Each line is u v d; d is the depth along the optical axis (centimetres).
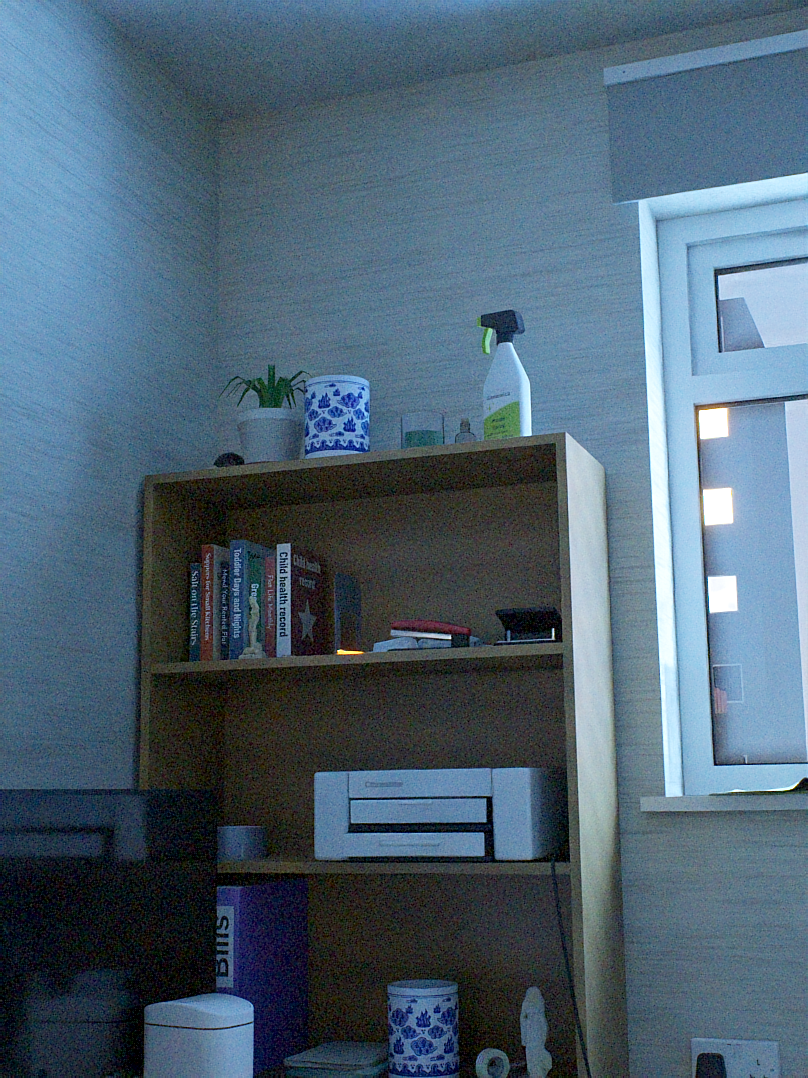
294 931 267.0
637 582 264.7
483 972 260.0
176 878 231.3
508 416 252.1
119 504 262.5
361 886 270.7
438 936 264.0
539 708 264.1
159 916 225.5
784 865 247.9
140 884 221.0
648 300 278.0
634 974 253.8
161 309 282.6
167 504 271.4
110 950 211.9
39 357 242.2
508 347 256.2
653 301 283.2
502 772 233.1
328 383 259.6
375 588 279.3
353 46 282.4
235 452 298.6
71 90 257.9
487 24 275.1
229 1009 211.7
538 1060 239.1
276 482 267.4
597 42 282.3
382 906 268.7
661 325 289.9
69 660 243.8
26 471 236.3
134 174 276.7
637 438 269.0
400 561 278.4
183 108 297.7
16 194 239.5
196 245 298.5
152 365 277.6
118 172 271.1
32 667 233.7
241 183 308.5
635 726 260.7
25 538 234.6
